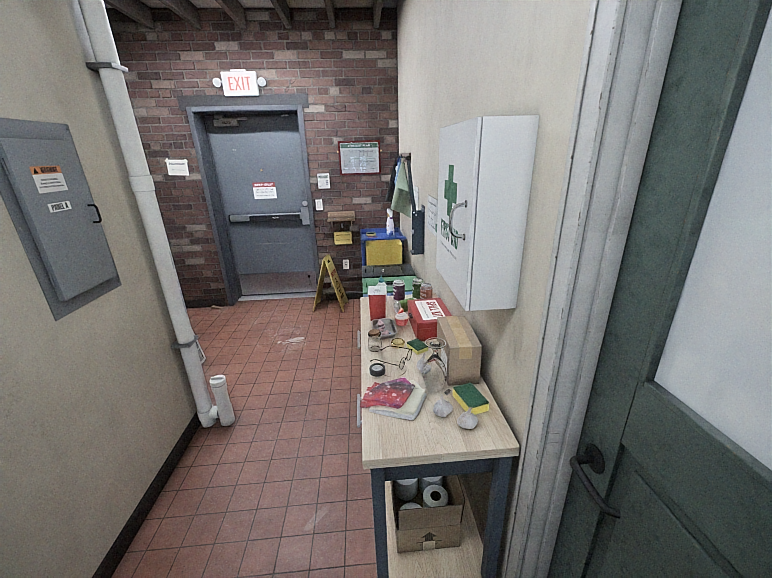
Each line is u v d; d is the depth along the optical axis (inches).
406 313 70.92
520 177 33.71
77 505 52.86
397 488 59.88
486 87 44.27
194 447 83.82
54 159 50.89
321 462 78.74
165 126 133.91
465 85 52.63
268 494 71.66
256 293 172.50
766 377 17.96
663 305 22.99
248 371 112.82
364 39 128.89
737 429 19.53
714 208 20.14
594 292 27.87
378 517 41.67
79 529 52.98
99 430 57.88
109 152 63.73
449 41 60.02
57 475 49.81
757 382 18.39
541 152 31.81
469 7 48.98
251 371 112.77
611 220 25.52
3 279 43.85
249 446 83.65
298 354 121.61
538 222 33.04
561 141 28.59
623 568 28.61
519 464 38.45
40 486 47.20
